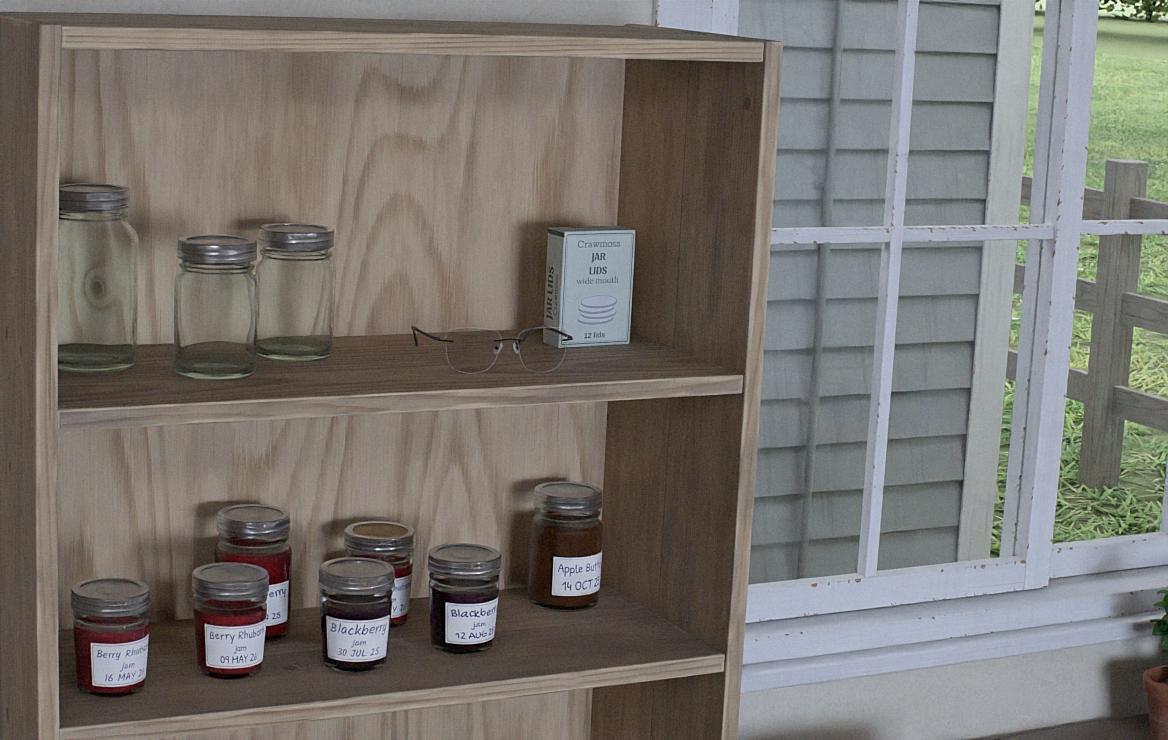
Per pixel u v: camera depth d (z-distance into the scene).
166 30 1.925
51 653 1.979
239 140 2.275
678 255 2.377
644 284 2.446
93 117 2.200
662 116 2.394
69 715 2.037
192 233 2.271
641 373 2.247
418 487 2.445
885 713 2.845
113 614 2.065
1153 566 3.134
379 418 2.407
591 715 2.604
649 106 2.419
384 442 2.415
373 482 2.418
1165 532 3.139
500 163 2.416
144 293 2.259
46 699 1.985
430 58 2.355
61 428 1.949
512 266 2.446
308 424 2.370
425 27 2.158
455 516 2.473
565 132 2.445
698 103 2.325
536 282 2.464
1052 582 3.031
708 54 2.179
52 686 1.986
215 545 2.347
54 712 1.991
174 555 2.328
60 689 2.105
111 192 2.092
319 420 2.375
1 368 2.047
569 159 2.454
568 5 2.448
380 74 2.333
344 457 2.397
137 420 1.981
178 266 2.270
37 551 1.956
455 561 2.252
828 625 2.792
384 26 2.139
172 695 2.109
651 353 2.359
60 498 2.258
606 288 2.379
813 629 2.772
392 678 2.195
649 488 2.456
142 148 2.229
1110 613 2.994
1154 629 2.881
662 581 2.438
